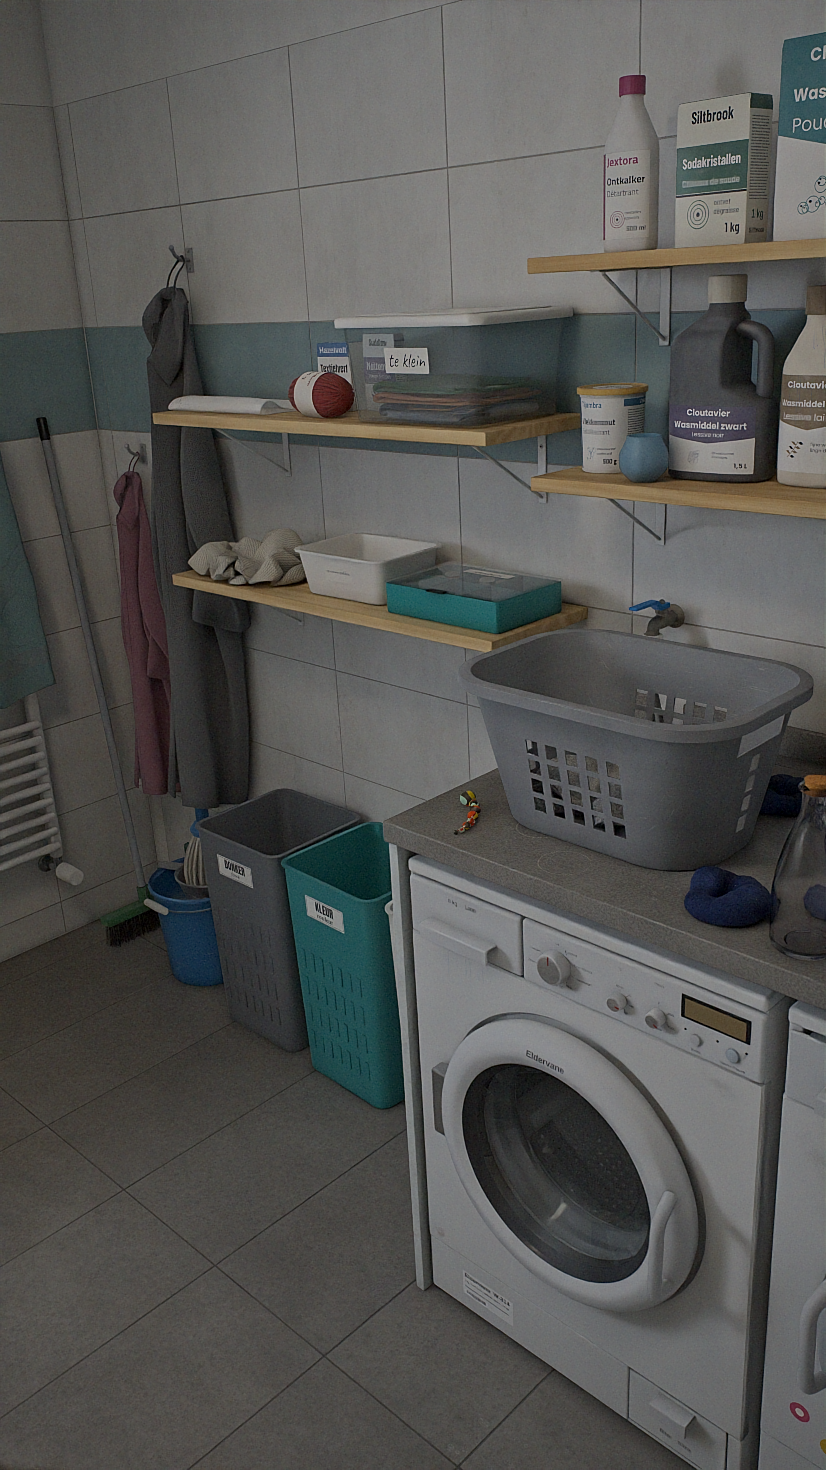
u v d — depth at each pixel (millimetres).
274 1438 1875
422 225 2202
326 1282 2164
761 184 1633
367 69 2188
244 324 2624
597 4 1842
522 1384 1943
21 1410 1947
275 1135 2546
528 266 1787
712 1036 1506
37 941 3345
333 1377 1975
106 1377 1998
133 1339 2068
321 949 2571
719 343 1693
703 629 2028
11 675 2969
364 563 2241
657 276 1902
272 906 2667
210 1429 1896
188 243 2677
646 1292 1666
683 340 1733
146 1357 2031
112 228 2856
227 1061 2800
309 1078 2724
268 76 2364
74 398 3080
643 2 1791
